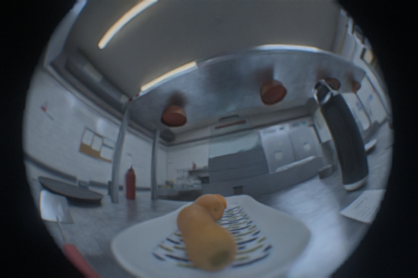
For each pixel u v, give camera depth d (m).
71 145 0.765
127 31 0.778
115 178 0.325
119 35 0.769
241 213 0.209
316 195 0.150
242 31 1.097
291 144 1.973
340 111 0.093
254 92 0.483
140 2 0.426
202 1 0.646
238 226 0.145
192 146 3.583
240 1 0.616
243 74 0.386
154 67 1.564
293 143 1.961
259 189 0.451
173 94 0.457
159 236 0.096
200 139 3.510
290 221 0.067
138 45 1.082
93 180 1.086
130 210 0.244
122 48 1.003
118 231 0.094
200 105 0.550
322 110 0.144
